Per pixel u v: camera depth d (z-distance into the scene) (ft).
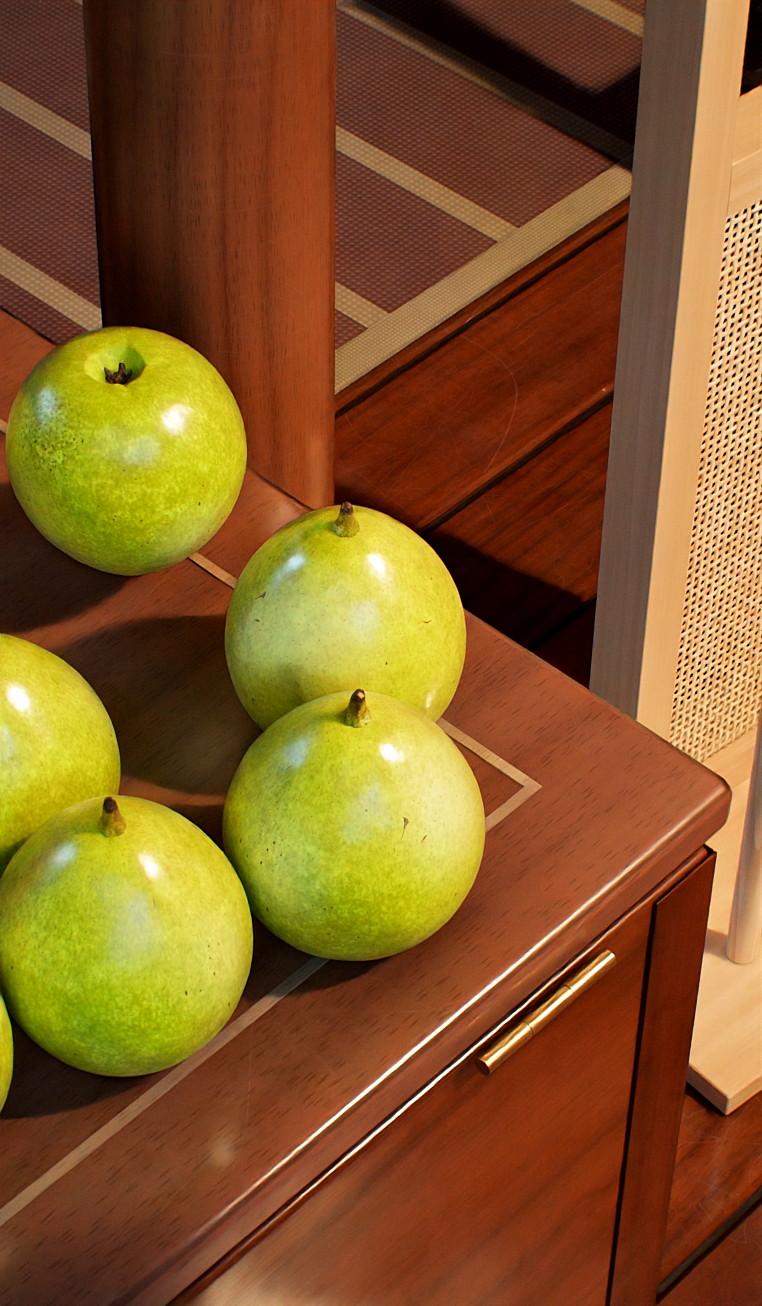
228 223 3.883
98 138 3.893
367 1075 3.173
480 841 3.199
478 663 3.581
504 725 3.515
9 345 3.959
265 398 4.103
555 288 6.538
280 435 4.162
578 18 7.213
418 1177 3.349
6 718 3.149
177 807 3.421
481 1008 3.254
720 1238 4.913
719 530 5.008
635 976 3.520
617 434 4.776
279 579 3.314
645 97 4.335
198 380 3.440
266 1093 3.155
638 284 4.554
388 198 6.723
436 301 6.479
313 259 4.007
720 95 4.280
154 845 3.010
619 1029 3.565
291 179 3.880
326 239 4.021
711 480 4.903
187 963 3.015
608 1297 4.002
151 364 3.431
